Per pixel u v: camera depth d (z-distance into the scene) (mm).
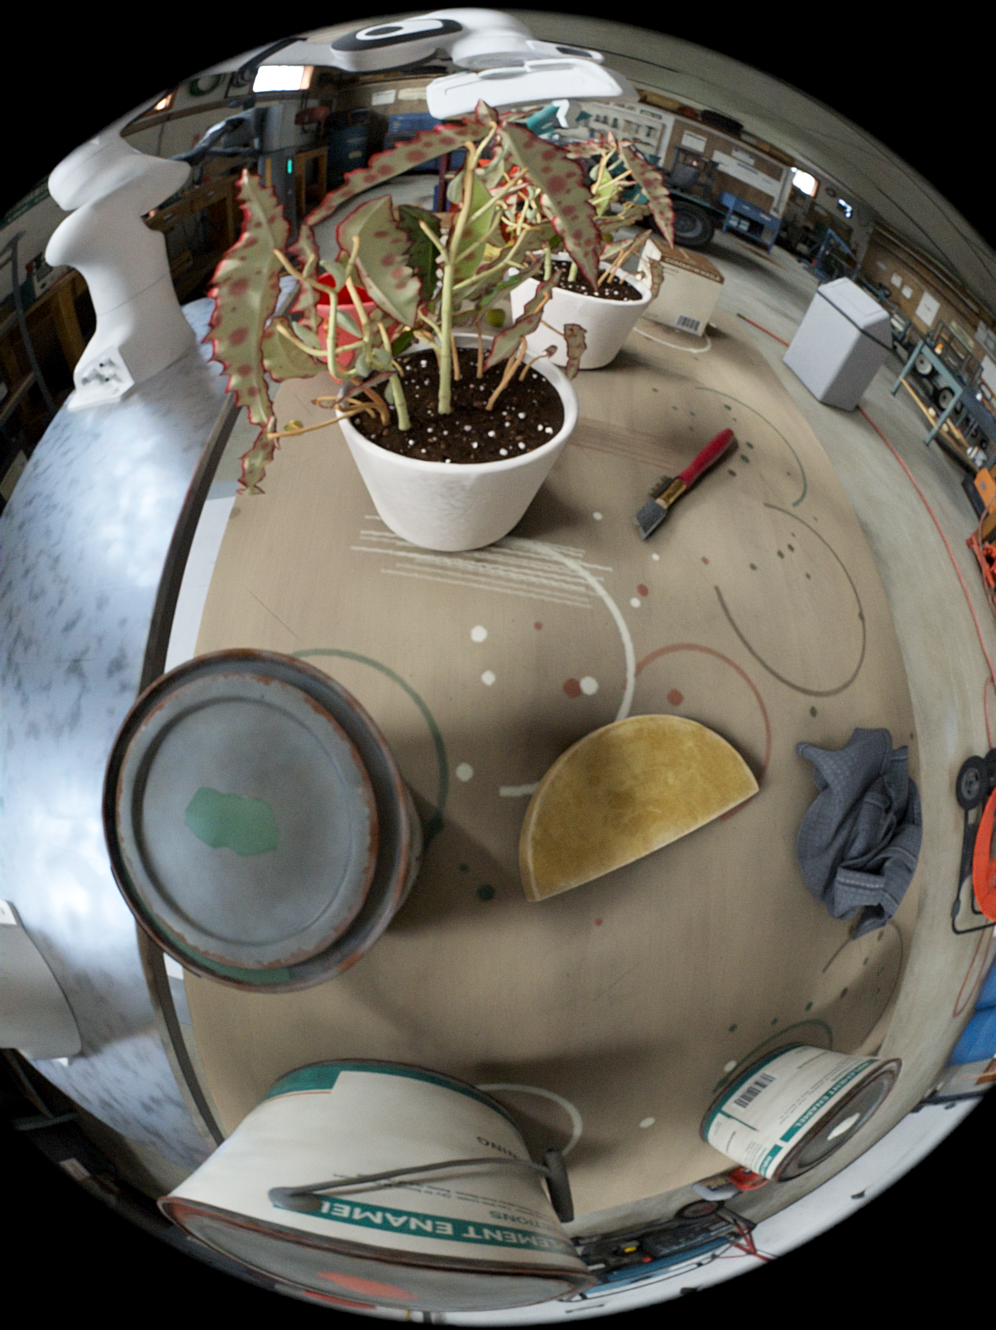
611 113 1883
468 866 243
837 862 248
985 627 1412
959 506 1809
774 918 239
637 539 324
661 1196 511
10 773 241
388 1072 181
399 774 137
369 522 310
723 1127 151
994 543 1636
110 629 298
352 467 327
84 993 187
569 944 231
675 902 242
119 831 118
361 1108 133
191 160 390
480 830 250
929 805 1036
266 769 135
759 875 249
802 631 314
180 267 1485
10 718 257
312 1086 153
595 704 280
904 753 239
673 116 1531
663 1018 215
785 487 370
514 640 289
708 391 410
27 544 318
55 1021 139
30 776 245
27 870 215
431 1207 60
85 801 250
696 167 2521
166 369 417
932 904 900
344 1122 117
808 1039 199
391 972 218
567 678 284
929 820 1017
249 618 280
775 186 2294
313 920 121
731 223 3386
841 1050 188
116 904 228
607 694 283
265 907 121
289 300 493
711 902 243
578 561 313
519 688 279
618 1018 215
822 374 1601
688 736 249
